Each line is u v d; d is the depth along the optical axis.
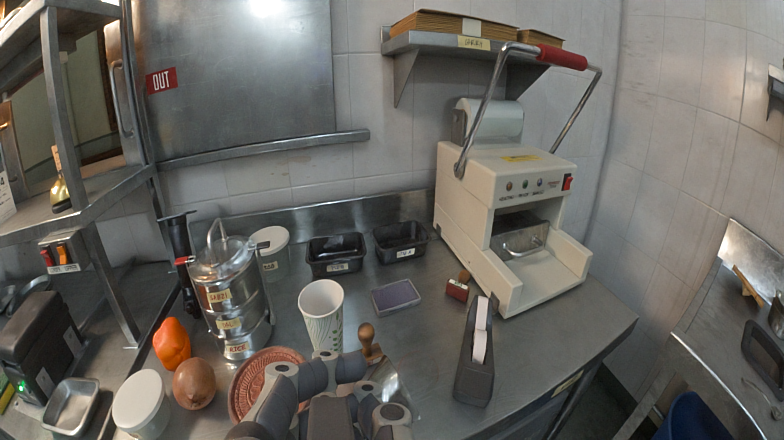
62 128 0.249
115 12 0.353
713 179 0.509
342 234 0.699
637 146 0.858
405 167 0.800
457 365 0.411
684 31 0.525
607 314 0.447
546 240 0.635
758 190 0.306
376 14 0.627
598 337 0.405
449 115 0.777
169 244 0.608
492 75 0.415
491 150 0.625
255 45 0.551
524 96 0.819
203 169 0.644
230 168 0.665
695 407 0.415
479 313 0.432
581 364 0.368
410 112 0.744
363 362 0.187
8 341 0.170
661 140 0.733
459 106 0.663
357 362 0.184
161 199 0.576
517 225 0.636
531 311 0.494
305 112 0.638
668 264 0.732
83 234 0.310
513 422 0.344
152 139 0.545
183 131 0.566
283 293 0.576
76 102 1.350
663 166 0.737
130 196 0.598
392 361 0.428
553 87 0.837
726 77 0.388
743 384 0.165
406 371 0.410
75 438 0.211
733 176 0.417
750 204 0.346
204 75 0.538
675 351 0.328
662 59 0.659
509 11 0.702
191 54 0.512
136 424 0.240
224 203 0.692
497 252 0.590
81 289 0.516
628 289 0.945
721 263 0.455
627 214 0.945
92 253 0.326
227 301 0.370
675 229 0.697
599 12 0.772
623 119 0.913
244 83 0.574
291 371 0.146
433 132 0.783
